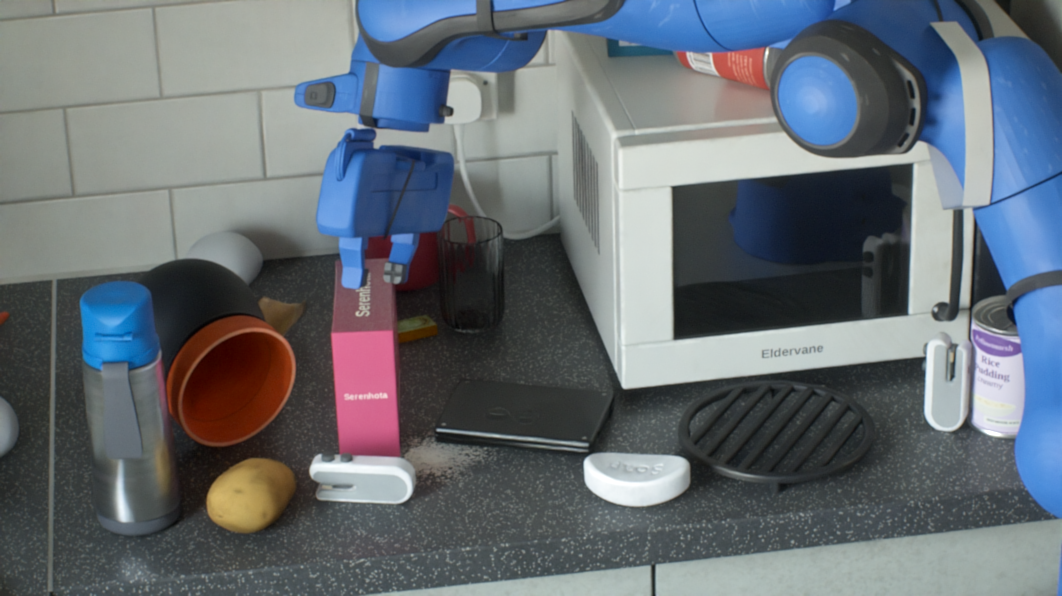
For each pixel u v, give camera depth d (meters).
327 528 2.370
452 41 2.209
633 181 2.456
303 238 2.858
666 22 2.124
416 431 2.520
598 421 2.490
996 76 1.981
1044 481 1.958
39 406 2.584
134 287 2.310
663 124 2.481
